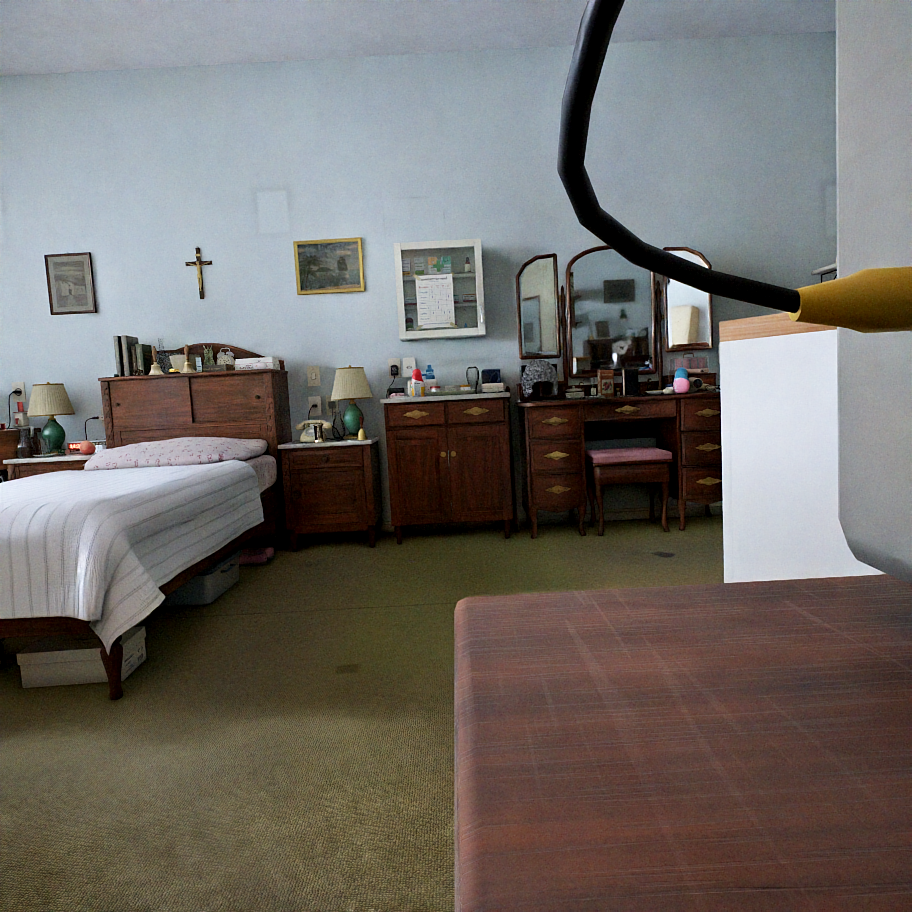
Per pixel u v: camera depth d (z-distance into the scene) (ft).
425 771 4.980
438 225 13.428
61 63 12.786
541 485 12.475
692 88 13.223
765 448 4.064
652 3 11.851
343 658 7.255
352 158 13.305
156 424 12.564
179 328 13.579
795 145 13.330
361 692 6.386
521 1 11.574
